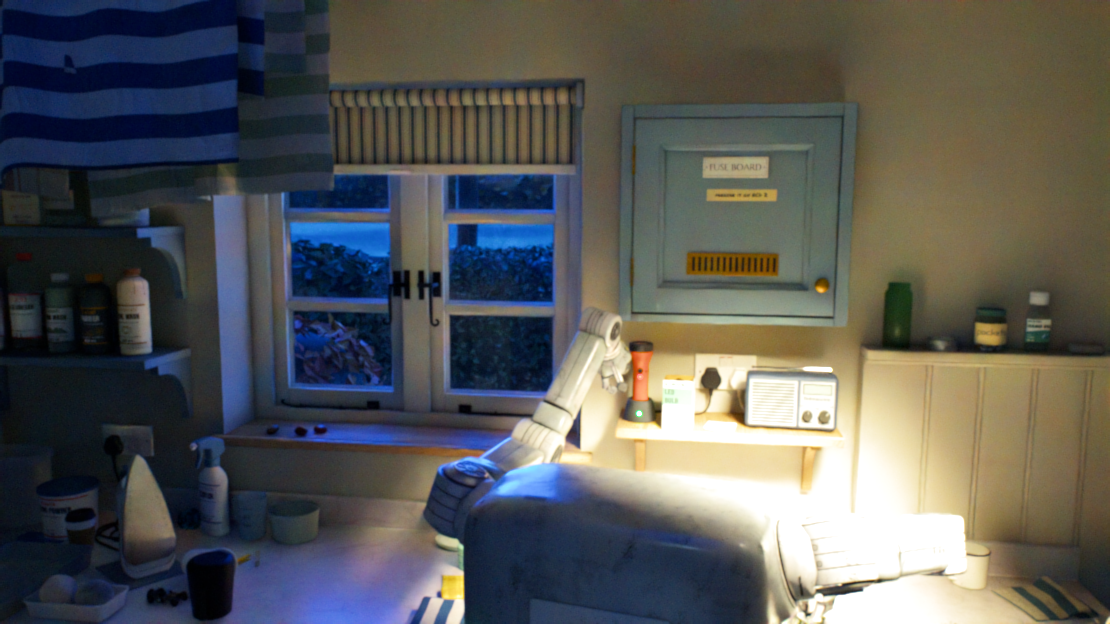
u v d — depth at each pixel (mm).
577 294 2358
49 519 2222
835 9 2013
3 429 2477
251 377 2522
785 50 2040
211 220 2303
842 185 1908
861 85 2026
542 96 2174
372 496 2338
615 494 1222
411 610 1859
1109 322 2013
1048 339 1982
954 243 2040
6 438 2479
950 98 2001
